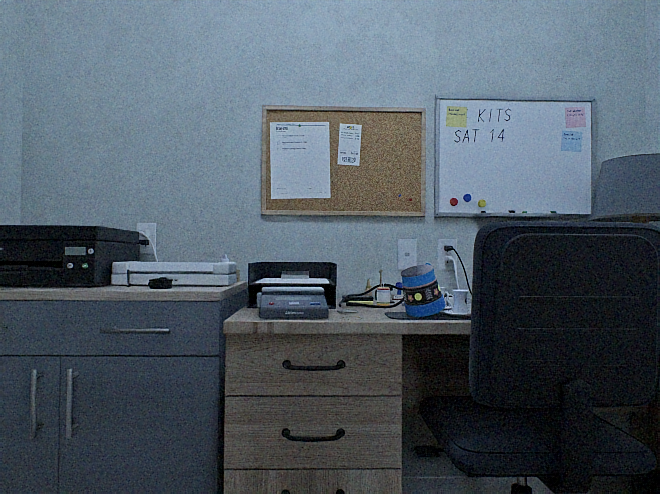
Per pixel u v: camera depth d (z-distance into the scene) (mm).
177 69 1751
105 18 1746
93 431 1207
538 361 1032
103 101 1740
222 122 1752
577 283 1024
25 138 1729
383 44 1775
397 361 1133
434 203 1761
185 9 1756
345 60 1770
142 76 1746
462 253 1768
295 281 1465
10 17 1657
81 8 1745
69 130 1734
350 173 1750
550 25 1795
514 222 1040
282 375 1124
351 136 1751
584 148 1778
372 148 1754
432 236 1766
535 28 1793
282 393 1124
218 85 1754
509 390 1039
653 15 1761
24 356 1206
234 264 1465
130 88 1744
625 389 1047
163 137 1744
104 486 1205
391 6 1779
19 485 1199
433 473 1749
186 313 1220
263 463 1119
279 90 1760
